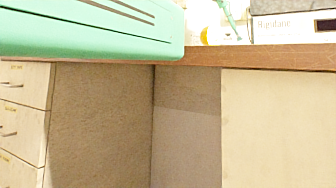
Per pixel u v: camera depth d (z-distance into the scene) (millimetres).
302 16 416
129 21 163
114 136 852
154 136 1090
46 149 614
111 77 855
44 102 621
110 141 832
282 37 428
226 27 979
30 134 634
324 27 393
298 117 293
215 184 898
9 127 707
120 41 154
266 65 279
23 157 635
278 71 315
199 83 974
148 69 1092
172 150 1025
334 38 384
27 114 660
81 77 728
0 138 728
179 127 1024
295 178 284
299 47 263
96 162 766
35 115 636
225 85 352
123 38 157
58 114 647
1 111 754
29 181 600
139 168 984
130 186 922
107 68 838
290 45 268
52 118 630
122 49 157
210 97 937
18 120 683
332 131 272
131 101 958
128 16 162
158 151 1064
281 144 299
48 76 631
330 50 246
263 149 309
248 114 327
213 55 320
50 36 104
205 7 1051
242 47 299
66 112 671
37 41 99
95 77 782
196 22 1064
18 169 639
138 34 174
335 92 277
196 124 982
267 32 445
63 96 665
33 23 96
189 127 998
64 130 662
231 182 325
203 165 936
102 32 137
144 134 1032
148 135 1062
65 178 656
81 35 121
